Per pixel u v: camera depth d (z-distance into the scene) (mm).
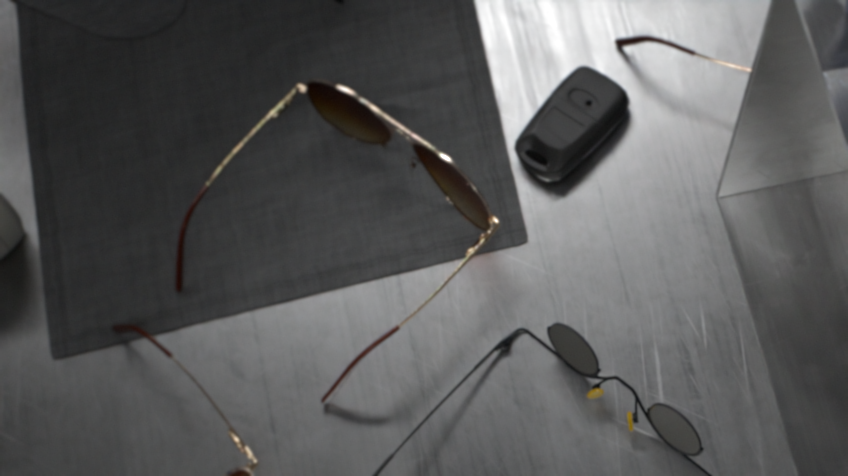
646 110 968
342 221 944
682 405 910
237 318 926
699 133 963
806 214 940
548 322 925
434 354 919
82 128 964
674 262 937
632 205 948
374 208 947
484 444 903
